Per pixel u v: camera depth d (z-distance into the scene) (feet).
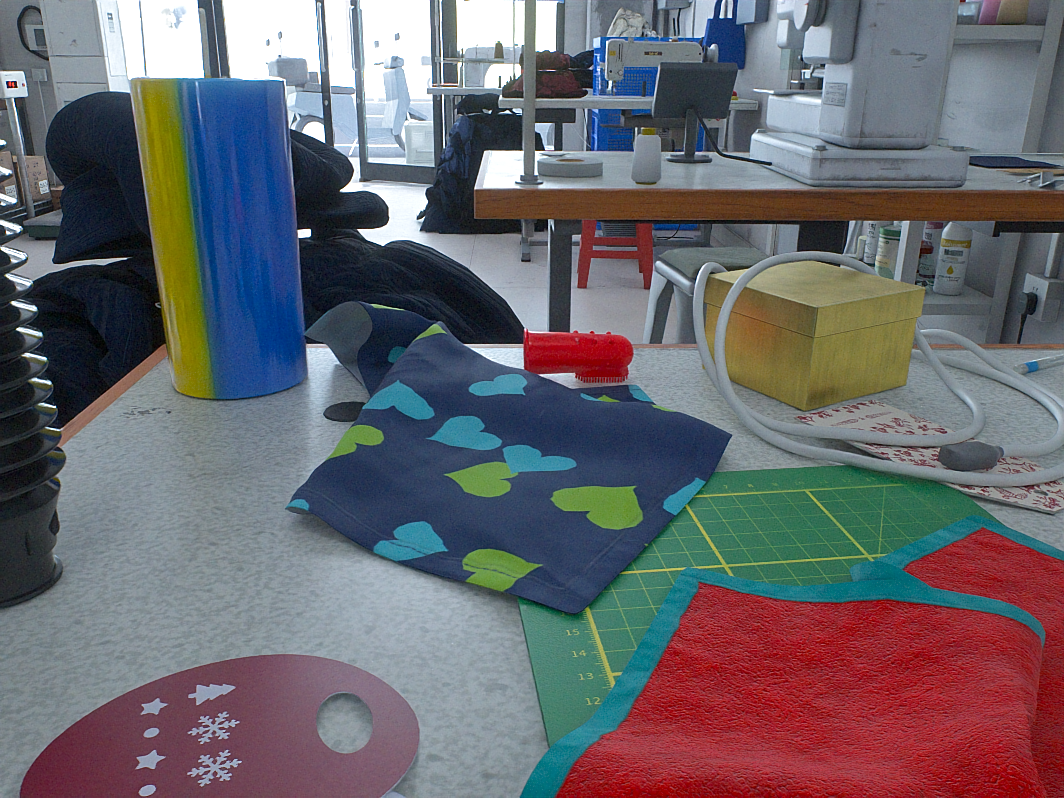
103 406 1.430
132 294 2.310
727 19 14.396
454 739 0.734
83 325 2.930
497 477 1.163
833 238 4.372
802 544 1.013
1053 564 0.961
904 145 4.031
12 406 0.840
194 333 1.418
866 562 0.899
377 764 0.691
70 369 2.354
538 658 0.815
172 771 0.683
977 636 0.777
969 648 0.764
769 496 1.125
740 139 14.879
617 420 1.294
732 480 1.167
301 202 2.939
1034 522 1.092
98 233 2.407
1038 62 6.237
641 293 12.506
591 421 1.303
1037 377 1.601
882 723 0.706
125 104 2.314
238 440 1.306
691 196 3.958
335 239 2.984
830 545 1.012
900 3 3.812
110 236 2.385
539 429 1.305
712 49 13.928
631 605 0.896
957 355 1.719
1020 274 6.740
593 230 12.537
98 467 1.215
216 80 1.294
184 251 1.372
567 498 1.106
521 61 13.838
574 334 1.533
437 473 1.176
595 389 1.509
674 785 0.609
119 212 2.468
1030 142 6.423
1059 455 1.281
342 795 0.661
